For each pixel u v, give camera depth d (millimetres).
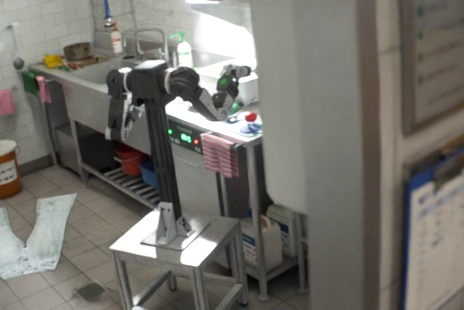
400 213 972
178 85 2361
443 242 1046
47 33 4658
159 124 2515
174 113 3107
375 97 858
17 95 4628
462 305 1223
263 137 1272
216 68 3394
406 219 989
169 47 4054
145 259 2613
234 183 3070
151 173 3804
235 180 3070
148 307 3038
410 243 972
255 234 2869
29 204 4309
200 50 3782
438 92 945
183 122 3023
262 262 2923
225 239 2697
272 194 1298
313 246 1024
